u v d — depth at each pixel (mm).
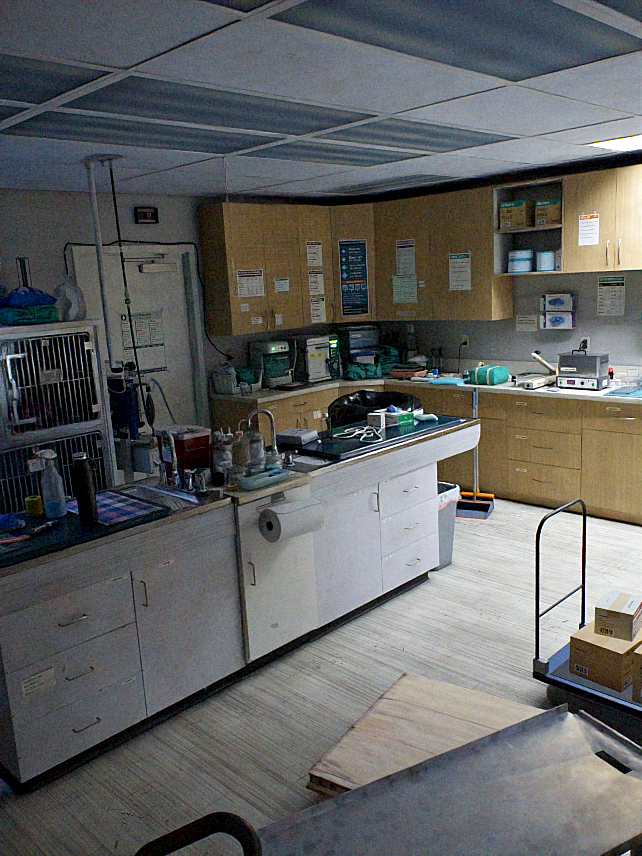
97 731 2967
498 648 3696
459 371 6765
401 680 3140
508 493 5995
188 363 6306
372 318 6924
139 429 6038
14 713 2713
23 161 4040
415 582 4484
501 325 6398
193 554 3209
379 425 4413
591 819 1300
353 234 6767
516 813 1323
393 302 6754
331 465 3748
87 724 2932
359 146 4169
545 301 5992
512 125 3844
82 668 2889
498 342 6449
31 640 2728
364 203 7198
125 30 2077
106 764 2981
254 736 3103
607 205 5259
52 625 2781
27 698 2740
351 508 3912
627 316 5632
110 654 2971
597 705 3182
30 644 2727
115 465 4906
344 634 3929
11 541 2781
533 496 5839
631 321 5618
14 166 4218
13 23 1978
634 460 5168
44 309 4478
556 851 1234
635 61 2735
